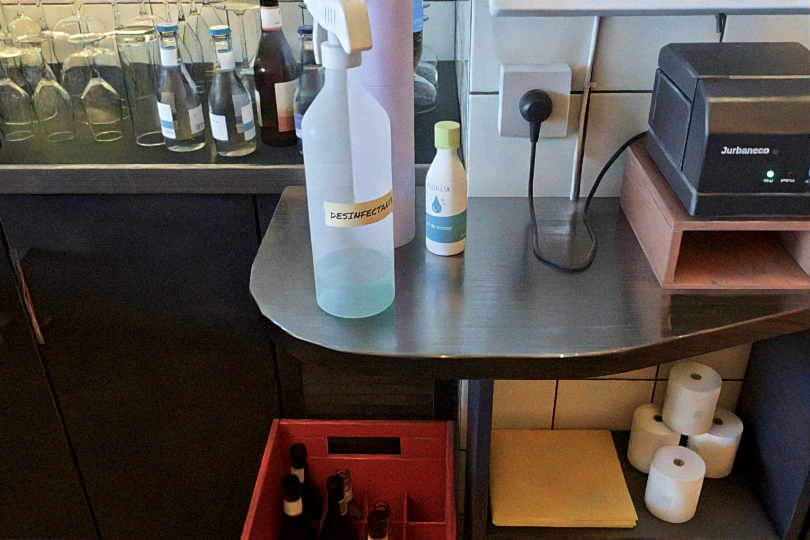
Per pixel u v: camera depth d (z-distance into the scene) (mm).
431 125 1185
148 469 1376
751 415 1122
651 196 843
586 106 950
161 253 1146
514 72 897
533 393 1184
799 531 1009
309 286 818
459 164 829
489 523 1052
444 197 831
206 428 1322
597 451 1140
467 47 964
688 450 1058
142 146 1123
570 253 873
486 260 861
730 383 1162
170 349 1237
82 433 1337
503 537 1035
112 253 1149
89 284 1178
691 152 749
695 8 725
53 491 1413
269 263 863
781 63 763
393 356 710
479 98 949
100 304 1197
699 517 1056
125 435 1336
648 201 854
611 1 725
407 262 860
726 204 745
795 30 896
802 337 968
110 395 1291
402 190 859
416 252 880
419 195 1018
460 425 1222
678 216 772
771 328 765
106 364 1257
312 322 757
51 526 1461
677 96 792
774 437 1046
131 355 1246
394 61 782
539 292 800
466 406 1201
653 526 1044
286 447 1235
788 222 760
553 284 814
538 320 755
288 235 922
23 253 1128
